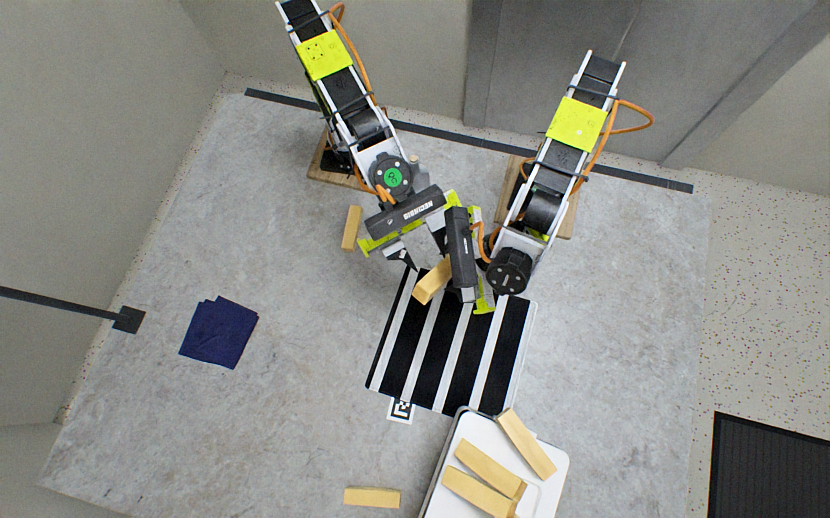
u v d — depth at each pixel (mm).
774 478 1517
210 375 984
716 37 1277
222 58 2037
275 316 1022
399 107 2034
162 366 993
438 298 1023
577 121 600
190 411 962
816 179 1761
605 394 950
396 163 584
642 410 938
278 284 1046
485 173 1123
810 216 1816
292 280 1048
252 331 1008
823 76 1319
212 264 1066
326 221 1093
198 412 961
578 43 1424
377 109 624
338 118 625
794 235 1793
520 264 571
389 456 923
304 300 1032
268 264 1062
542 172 585
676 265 1035
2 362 1409
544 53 1499
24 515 954
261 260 1066
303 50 652
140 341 1012
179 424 954
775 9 1158
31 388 1529
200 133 2019
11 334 1415
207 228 1096
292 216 1100
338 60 648
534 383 961
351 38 1691
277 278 1051
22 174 1331
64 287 1560
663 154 1845
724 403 1602
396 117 2018
